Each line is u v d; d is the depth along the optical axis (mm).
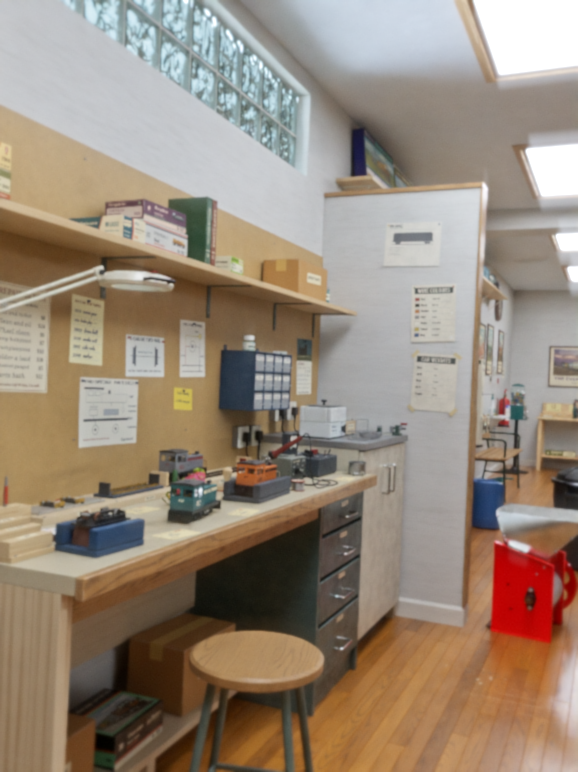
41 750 1350
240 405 2831
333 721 2521
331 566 2654
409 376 3687
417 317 3672
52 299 2000
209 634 2381
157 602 2506
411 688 2821
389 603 3486
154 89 2442
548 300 11070
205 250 2382
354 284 3807
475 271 3566
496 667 3073
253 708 2591
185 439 2655
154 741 2086
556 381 11006
